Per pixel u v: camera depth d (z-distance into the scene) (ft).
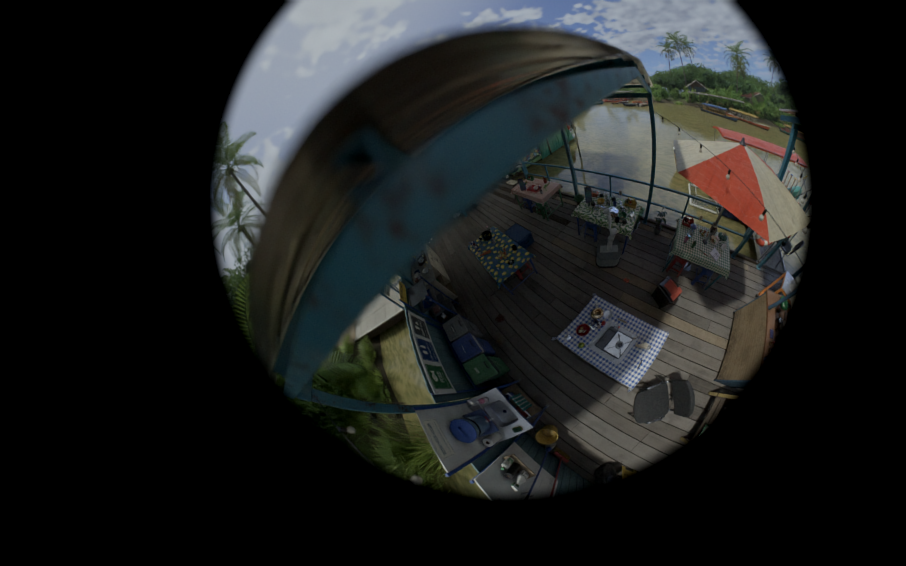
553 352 4.834
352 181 0.701
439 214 0.467
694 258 3.093
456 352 4.591
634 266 6.700
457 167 0.466
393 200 0.368
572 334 3.919
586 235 10.363
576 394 2.328
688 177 2.376
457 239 15.701
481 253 9.435
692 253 3.262
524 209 15.831
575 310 6.449
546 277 8.983
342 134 0.224
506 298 8.642
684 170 2.553
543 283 8.702
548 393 2.814
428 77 0.356
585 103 0.767
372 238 0.340
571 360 4.106
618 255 7.036
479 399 1.902
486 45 0.326
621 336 2.806
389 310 9.337
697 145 2.555
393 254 0.391
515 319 7.219
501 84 1.554
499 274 7.671
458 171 0.471
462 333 5.548
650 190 7.082
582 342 3.473
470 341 5.006
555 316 6.610
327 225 0.718
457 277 11.352
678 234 4.453
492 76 0.885
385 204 0.355
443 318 7.162
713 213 5.283
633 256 7.228
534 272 9.634
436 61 0.280
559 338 3.973
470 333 5.519
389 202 0.362
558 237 11.332
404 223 0.402
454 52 0.282
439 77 0.416
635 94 4.762
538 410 1.869
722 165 1.269
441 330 6.309
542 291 8.264
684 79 39.999
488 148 0.509
